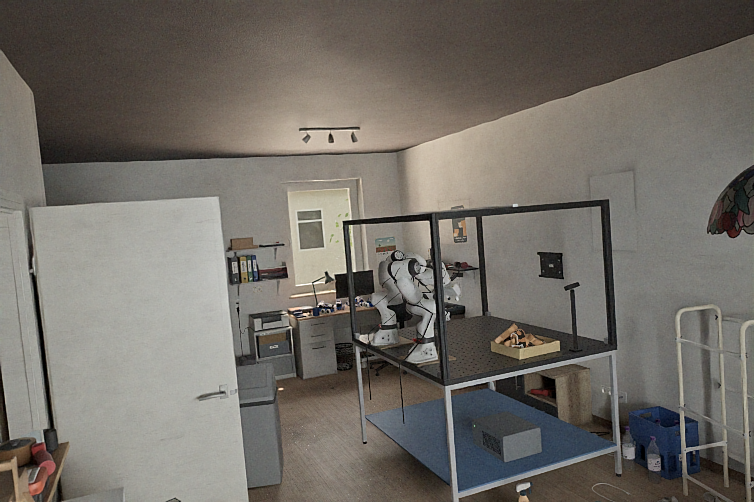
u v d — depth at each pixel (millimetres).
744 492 3484
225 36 2603
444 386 3280
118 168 6535
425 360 3657
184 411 2778
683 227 3823
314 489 3976
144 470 2722
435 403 4884
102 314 2637
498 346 3753
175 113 4179
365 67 3331
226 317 2835
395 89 3973
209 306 2805
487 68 3589
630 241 4250
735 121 3423
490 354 3754
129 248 2669
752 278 3422
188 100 3802
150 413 2724
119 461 2682
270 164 7207
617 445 3788
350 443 4742
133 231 2673
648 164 4033
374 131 5825
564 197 4860
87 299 2613
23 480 1181
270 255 7238
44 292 2551
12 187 2474
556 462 3594
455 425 4345
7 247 2513
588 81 4225
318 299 7499
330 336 6883
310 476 4185
